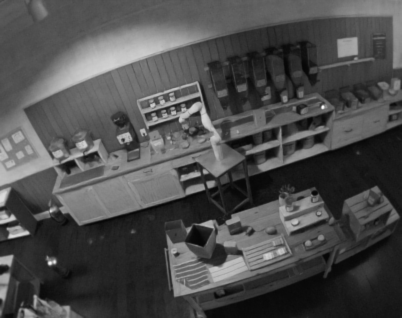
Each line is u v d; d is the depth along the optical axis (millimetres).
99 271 3361
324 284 2569
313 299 2474
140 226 3859
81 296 3068
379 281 2322
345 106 3748
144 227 3829
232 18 3062
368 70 3766
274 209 2541
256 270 2104
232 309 2638
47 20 2568
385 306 2054
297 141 4198
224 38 3173
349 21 3206
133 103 3478
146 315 2758
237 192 3952
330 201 3407
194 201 4010
